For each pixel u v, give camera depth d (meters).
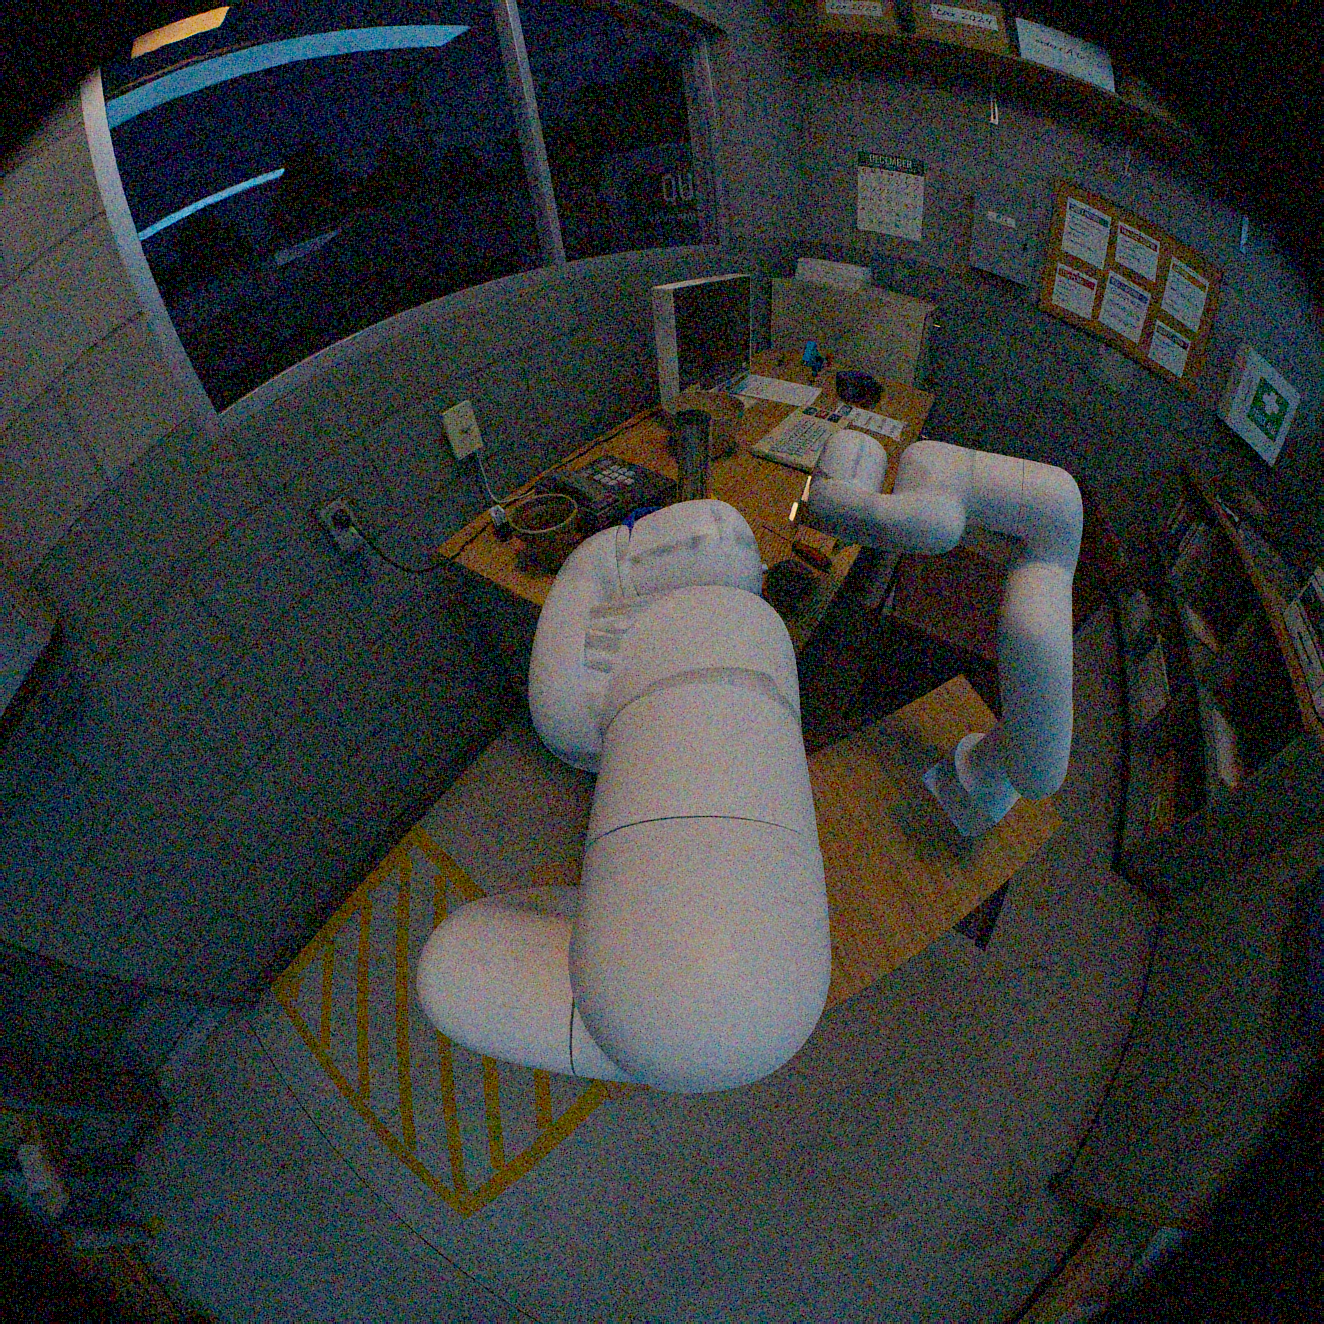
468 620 1.132
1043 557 0.301
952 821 0.585
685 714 0.142
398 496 0.803
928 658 1.422
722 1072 0.083
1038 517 0.278
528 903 0.269
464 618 1.117
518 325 0.780
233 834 0.774
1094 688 1.217
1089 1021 0.592
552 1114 0.800
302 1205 0.521
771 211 1.096
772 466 0.903
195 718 0.624
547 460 1.069
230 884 0.797
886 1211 0.468
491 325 0.735
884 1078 0.730
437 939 0.180
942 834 0.578
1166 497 0.912
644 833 0.117
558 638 0.198
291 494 0.622
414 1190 0.634
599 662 0.182
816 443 0.905
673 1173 0.673
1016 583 0.314
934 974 0.861
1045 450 1.334
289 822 0.907
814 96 0.676
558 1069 0.148
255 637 0.682
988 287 1.002
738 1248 0.493
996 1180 0.401
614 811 0.131
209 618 0.588
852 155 0.869
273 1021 0.929
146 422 0.351
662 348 0.853
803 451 0.887
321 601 0.773
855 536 0.418
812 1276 0.376
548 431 1.019
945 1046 0.733
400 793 1.206
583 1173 0.690
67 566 0.326
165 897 0.634
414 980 1.032
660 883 0.104
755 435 0.996
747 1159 0.671
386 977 1.036
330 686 0.875
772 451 0.902
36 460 0.215
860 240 1.218
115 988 0.489
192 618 0.559
